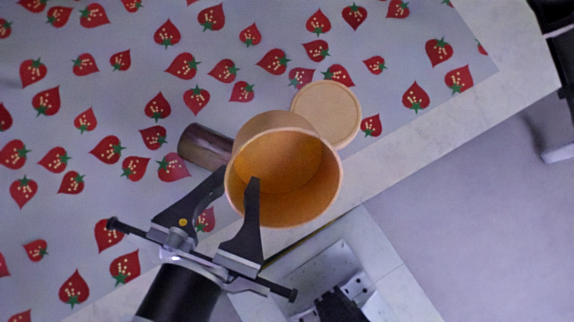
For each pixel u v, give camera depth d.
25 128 0.641
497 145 1.417
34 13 0.681
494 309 1.308
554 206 1.375
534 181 1.392
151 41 0.671
